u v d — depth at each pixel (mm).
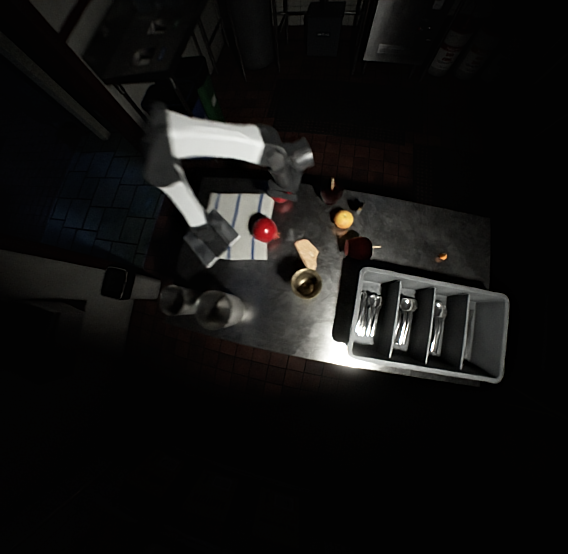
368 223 654
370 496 1139
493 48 1362
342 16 1508
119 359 1611
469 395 1117
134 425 1557
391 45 1457
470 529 941
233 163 1776
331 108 1741
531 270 1350
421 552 952
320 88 1791
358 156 1645
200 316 557
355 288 626
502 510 1070
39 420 1014
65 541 860
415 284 549
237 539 1080
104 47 959
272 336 642
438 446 1274
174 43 959
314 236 669
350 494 1299
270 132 351
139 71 958
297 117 1767
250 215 704
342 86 1766
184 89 1288
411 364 493
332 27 1597
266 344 641
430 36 1335
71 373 925
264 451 1416
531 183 1434
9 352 819
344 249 631
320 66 1841
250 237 693
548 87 1250
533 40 1242
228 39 2023
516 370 1273
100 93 1021
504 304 481
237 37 1517
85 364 1291
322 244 662
